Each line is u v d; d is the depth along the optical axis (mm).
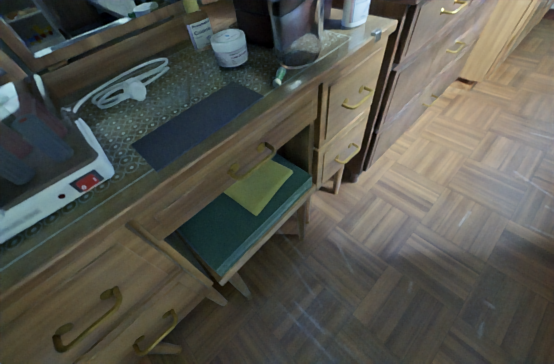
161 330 549
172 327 508
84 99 496
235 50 479
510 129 1244
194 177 375
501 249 899
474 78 1389
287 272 947
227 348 818
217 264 551
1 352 298
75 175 307
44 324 320
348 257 952
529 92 1394
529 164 1104
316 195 1148
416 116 1155
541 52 1615
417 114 1148
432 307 815
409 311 816
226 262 568
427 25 660
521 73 1508
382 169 1192
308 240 1016
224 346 823
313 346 791
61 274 303
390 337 780
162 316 520
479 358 722
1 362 305
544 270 840
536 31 1781
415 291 850
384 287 871
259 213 620
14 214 284
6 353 304
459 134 1268
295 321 841
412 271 891
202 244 587
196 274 574
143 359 829
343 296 870
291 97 431
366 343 778
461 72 1417
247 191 659
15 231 294
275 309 872
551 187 1023
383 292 861
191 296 563
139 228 378
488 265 871
